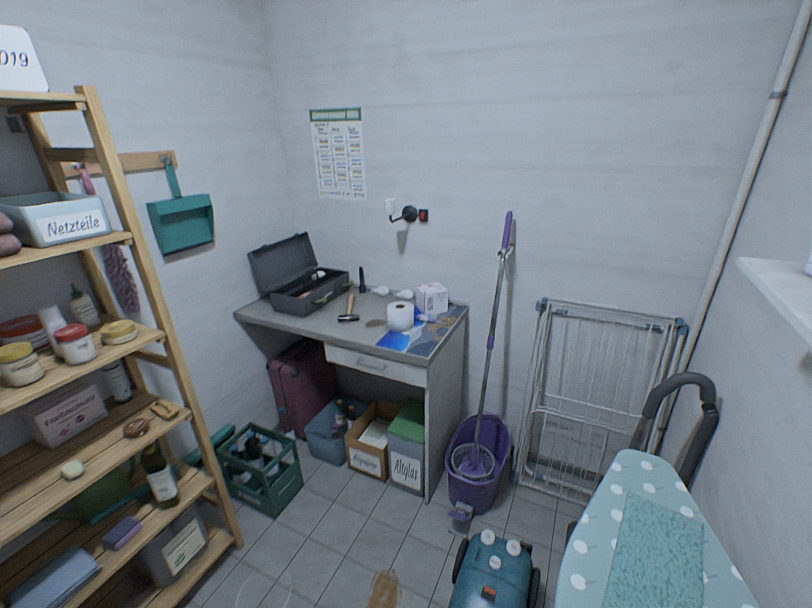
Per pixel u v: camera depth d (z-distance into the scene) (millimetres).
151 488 1380
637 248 1470
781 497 798
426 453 1718
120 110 1301
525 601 1314
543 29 1326
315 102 1809
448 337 1648
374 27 1562
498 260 1730
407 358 1501
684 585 724
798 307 515
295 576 1576
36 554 1222
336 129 1816
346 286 2069
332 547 1683
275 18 1729
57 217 931
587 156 1420
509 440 1915
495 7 1360
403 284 2008
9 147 1073
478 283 1819
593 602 704
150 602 1414
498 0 1348
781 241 993
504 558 1404
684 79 1221
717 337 1298
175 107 1464
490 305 1838
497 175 1585
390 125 1697
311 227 2122
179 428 1716
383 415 2267
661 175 1346
